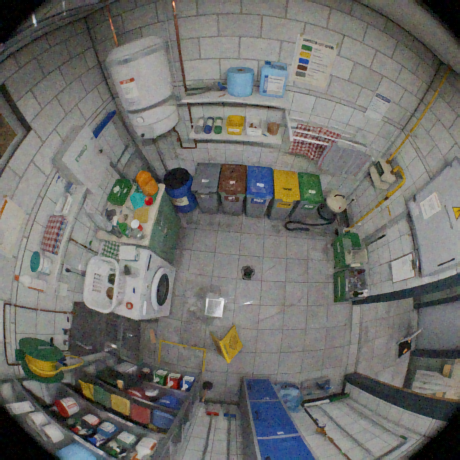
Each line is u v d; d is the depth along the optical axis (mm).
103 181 1461
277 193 1949
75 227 1146
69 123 854
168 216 1886
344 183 2185
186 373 1568
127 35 687
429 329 1369
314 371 1637
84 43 557
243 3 540
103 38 633
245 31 763
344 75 926
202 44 876
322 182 2257
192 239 2366
